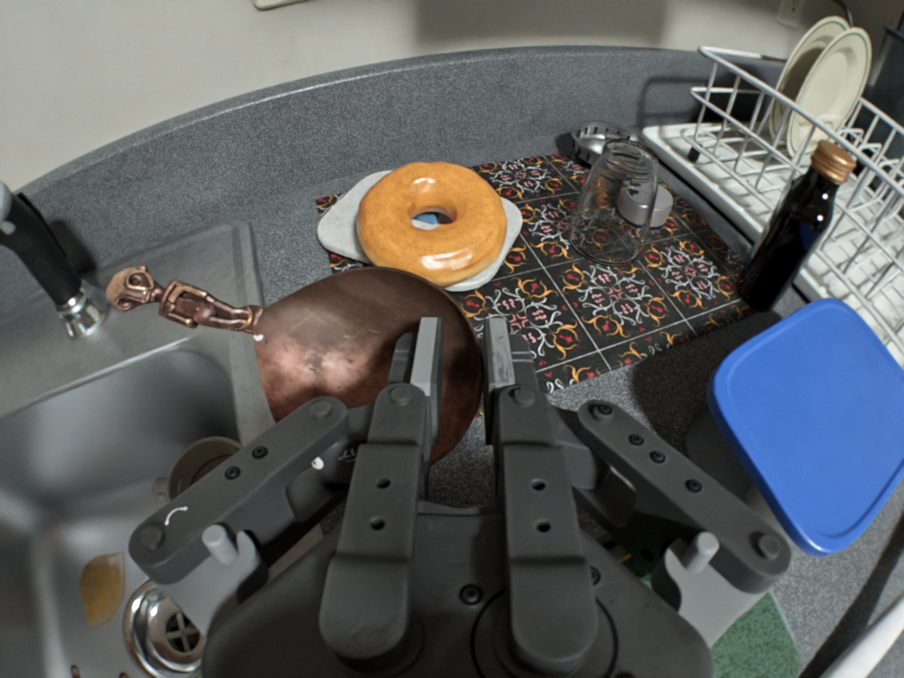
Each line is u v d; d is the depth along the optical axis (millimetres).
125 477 350
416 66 340
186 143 303
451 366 149
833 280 318
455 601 62
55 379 255
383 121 370
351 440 99
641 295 308
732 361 202
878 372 198
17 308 297
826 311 228
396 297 160
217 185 345
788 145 379
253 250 332
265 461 86
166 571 64
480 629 58
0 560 255
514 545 65
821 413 184
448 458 237
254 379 261
